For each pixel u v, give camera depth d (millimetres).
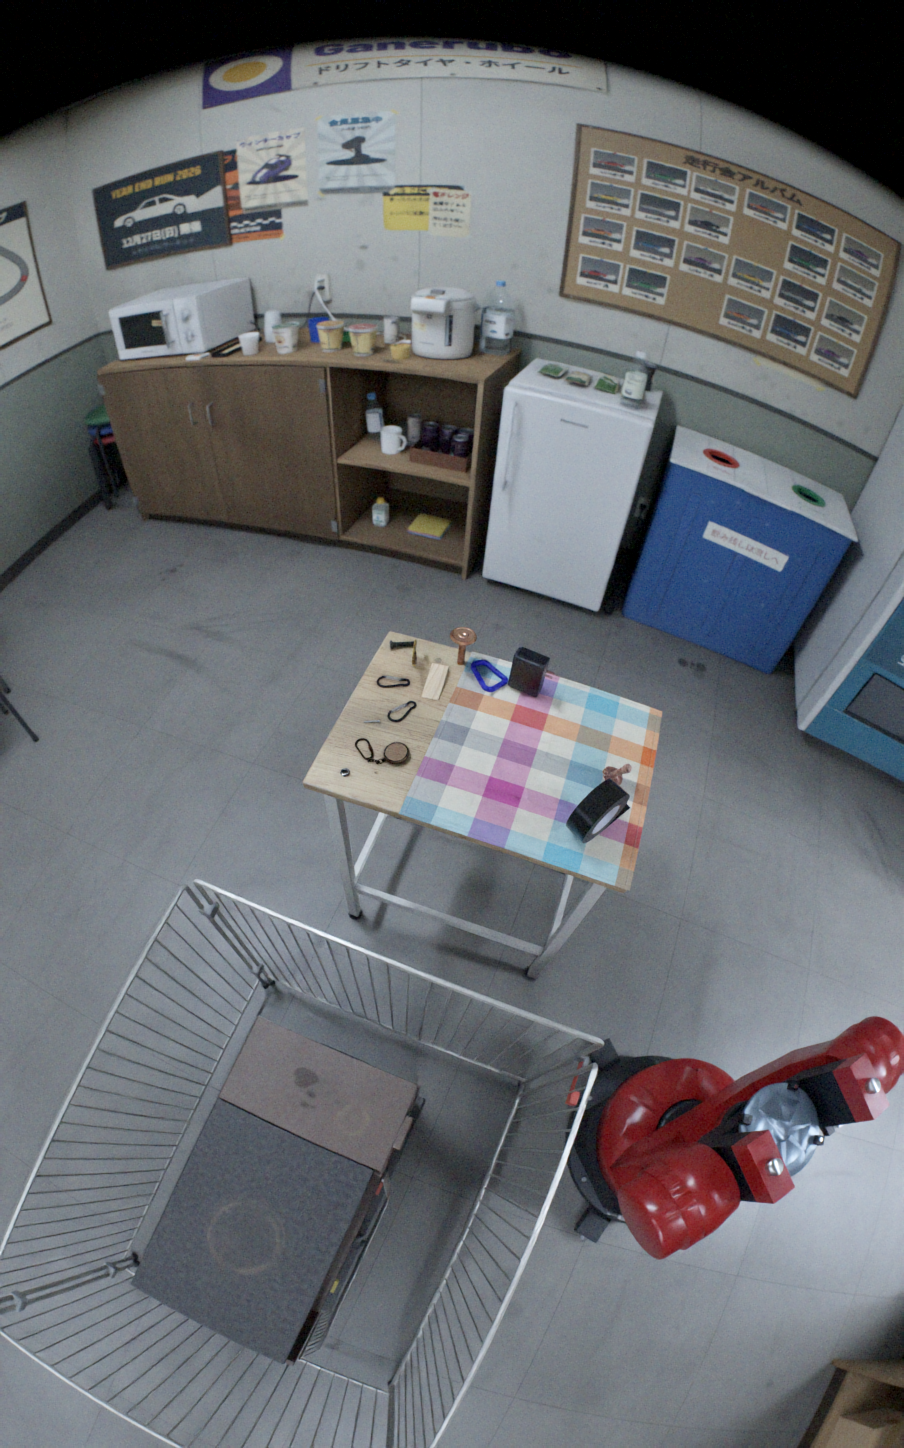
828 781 1811
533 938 1566
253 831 1703
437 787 985
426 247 1336
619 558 2293
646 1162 827
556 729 1042
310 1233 863
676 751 1843
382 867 1655
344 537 2220
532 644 2043
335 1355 1108
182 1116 1357
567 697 1076
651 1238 691
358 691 1077
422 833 1701
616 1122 1112
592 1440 983
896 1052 749
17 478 2034
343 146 942
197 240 1404
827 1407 900
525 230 1174
